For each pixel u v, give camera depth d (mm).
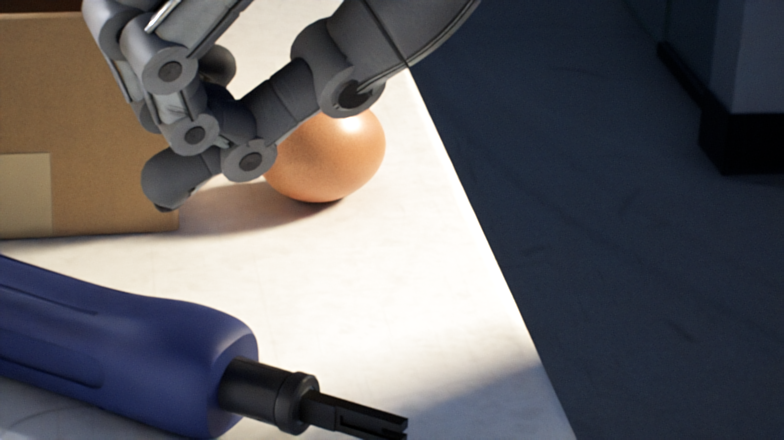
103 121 684
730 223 2876
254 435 580
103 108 682
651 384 2420
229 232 710
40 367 589
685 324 2572
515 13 3736
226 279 674
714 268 2733
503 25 3667
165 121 551
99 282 668
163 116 550
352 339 638
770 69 2982
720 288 2676
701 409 2368
